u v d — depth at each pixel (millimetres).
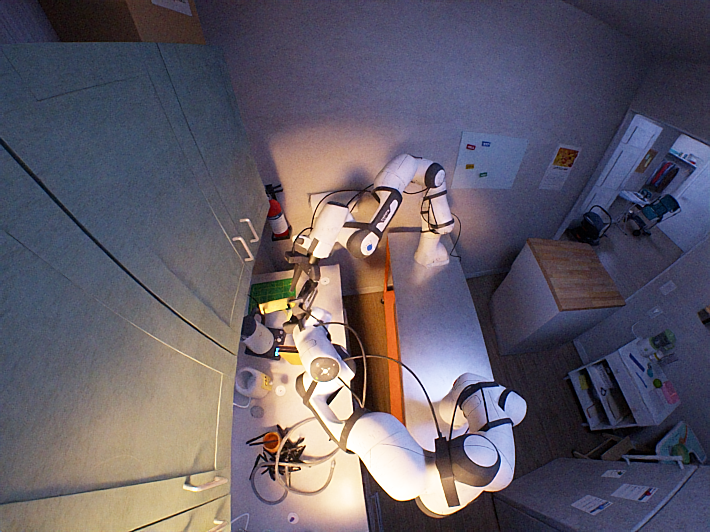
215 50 412
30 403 76
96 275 177
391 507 1071
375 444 325
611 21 458
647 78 641
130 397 192
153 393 235
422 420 783
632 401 802
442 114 1025
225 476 318
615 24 465
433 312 1112
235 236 620
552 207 1646
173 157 335
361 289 2238
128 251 235
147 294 267
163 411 242
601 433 1109
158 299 296
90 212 168
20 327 83
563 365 1607
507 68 797
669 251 2495
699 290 606
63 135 119
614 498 419
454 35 691
